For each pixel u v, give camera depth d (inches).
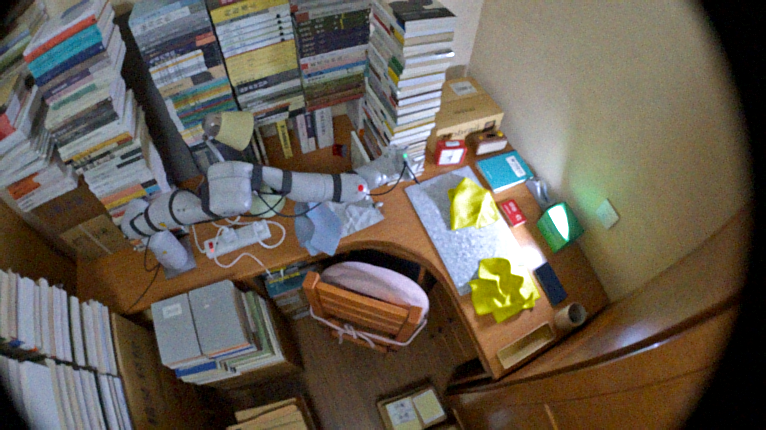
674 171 27.18
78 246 41.18
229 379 47.66
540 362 33.71
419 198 51.11
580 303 42.05
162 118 43.44
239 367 43.77
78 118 25.75
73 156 28.46
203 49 34.38
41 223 48.12
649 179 31.29
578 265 45.15
